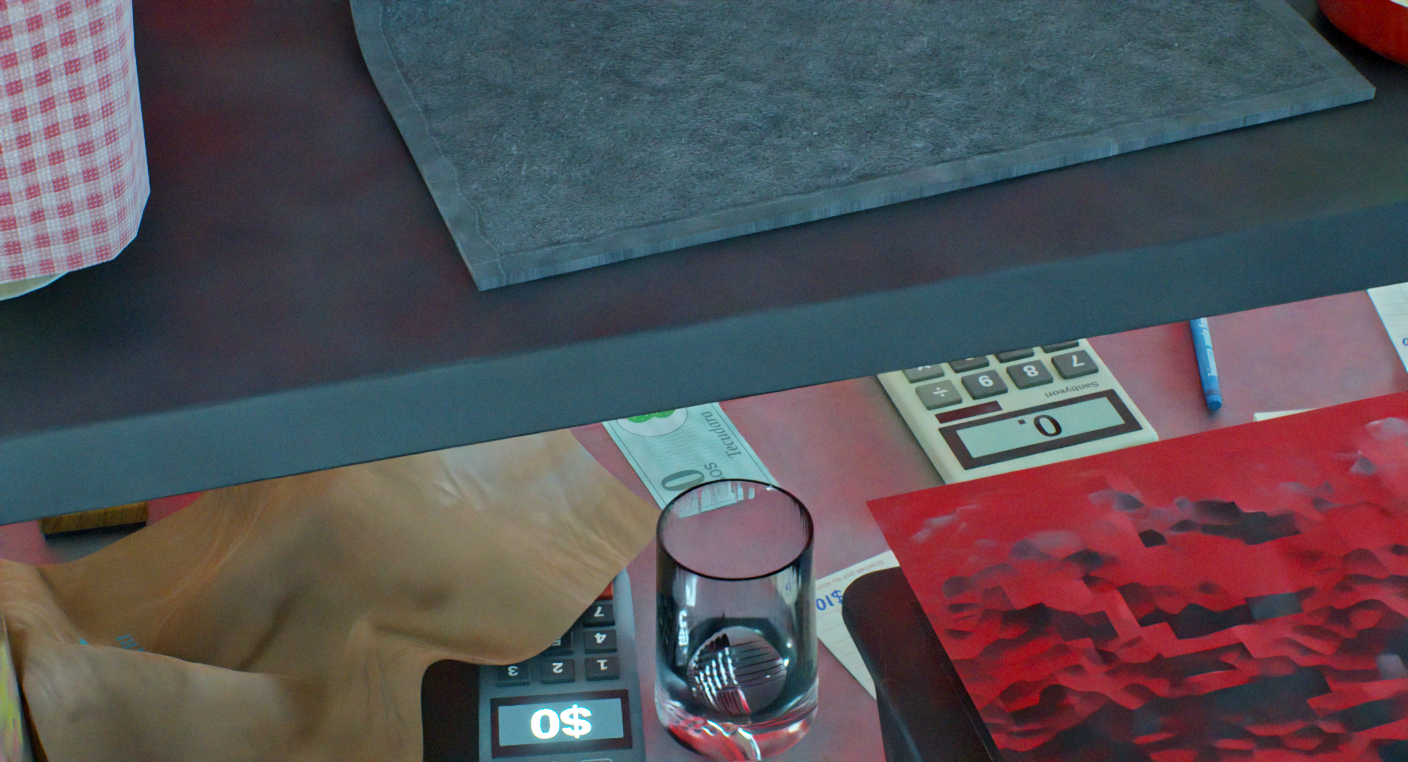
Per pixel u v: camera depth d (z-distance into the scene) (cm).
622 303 81.8
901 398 152.6
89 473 78.7
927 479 149.5
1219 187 86.0
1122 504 123.7
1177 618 117.9
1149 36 92.4
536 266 82.6
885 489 148.9
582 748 129.7
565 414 81.7
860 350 83.1
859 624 125.5
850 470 150.2
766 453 151.5
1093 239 83.9
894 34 92.8
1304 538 122.1
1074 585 119.7
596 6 94.4
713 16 93.8
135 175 80.6
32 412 78.1
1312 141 87.9
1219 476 125.1
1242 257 84.7
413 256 83.8
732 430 153.0
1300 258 85.4
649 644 139.7
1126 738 112.4
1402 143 87.7
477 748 134.1
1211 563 120.5
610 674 133.2
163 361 79.9
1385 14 90.0
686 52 92.0
